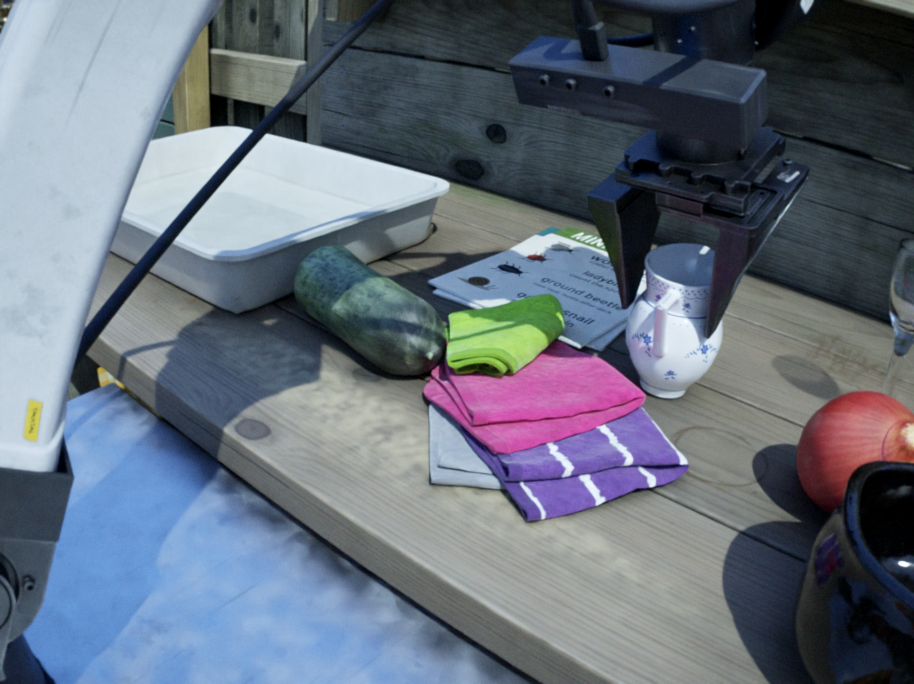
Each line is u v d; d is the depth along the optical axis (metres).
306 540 0.409
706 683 0.287
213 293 0.551
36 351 0.207
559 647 0.305
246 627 0.349
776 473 0.421
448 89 0.859
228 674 0.323
